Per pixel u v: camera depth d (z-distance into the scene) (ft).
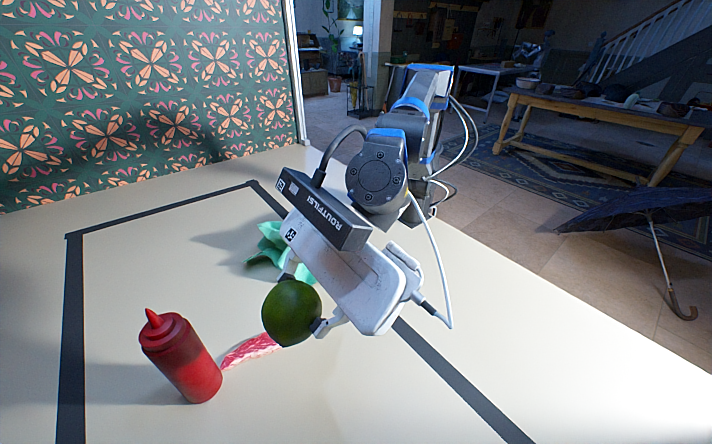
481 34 19.171
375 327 0.844
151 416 1.318
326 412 1.350
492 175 9.764
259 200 2.906
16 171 2.516
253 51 3.293
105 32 2.465
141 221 2.556
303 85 18.056
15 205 2.615
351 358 1.570
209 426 1.292
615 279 5.876
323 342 1.643
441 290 1.988
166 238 2.371
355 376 1.491
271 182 3.232
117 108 2.755
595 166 9.749
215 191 3.029
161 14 2.640
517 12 20.307
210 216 2.649
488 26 18.648
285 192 0.911
